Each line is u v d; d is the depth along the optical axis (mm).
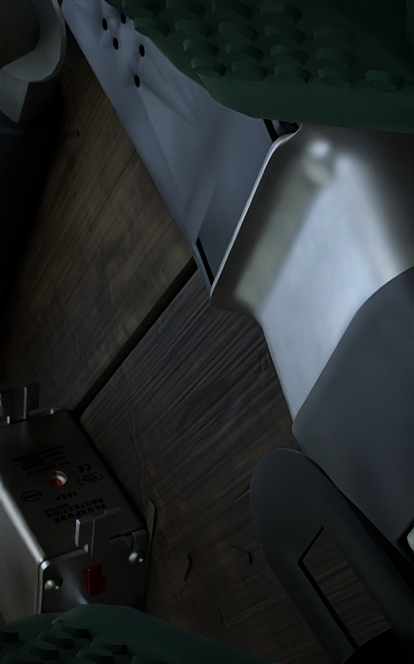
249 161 166
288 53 101
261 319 177
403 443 146
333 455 161
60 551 319
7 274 360
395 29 97
